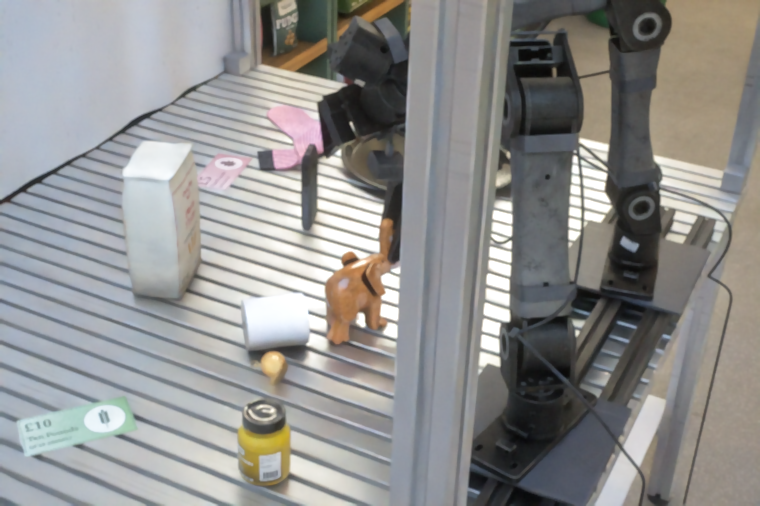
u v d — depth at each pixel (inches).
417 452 27.83
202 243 67.61
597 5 54.63
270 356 56.34
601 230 67.55
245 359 57.91
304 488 49.96
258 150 78.54
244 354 58.27
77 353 57.91
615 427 51.98
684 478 94.61
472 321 25.97
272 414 48.95
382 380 56.76
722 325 114.17
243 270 65.18
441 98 22.85
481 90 22.08
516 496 49.77
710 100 163.30
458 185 23.22
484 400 53.38
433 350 26.10
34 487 50.16
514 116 46.07
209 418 53.93
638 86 57.27
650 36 55.42
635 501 92.08
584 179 76.28
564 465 49.66
